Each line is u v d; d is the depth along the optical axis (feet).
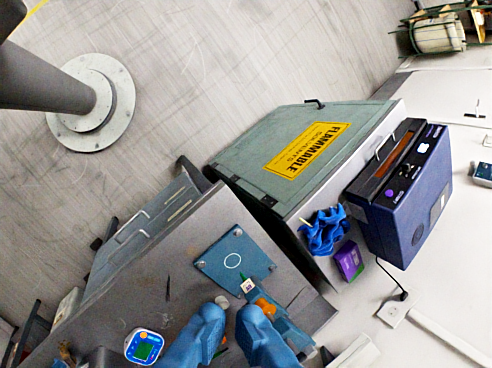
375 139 2.025
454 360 1.071
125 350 1.446
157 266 1.623
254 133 3.981
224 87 4.278
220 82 4.221
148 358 1.556
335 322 2.209
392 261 1.992
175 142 4.144
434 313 1.574
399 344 1.577
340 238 1.946
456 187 2.407
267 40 4.381
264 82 4.586
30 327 2.569
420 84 4.864
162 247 1.609
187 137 4.217
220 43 4.020
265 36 4.340
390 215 1.532
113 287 1.498
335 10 4.868
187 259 1.716
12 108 1.044
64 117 2.816
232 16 3.956
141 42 3.421
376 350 1.465
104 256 2.202
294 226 1.823
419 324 1.589
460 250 1.832
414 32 5.048
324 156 2.190
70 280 3.697
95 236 3.825
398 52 6.223
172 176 4.263
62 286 3.622
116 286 1.507
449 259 1.866
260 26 4.240
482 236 1.716
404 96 4.923
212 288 1.874
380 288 2.206
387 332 1.759
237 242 1.813
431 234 2.249
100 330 1.500
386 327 1.809
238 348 2.221
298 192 1.988
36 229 3.221
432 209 1.836
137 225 2.301
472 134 2.733
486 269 1.448
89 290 1.728
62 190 3.382
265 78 4.573
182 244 1.672
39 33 2.460
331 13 4.841
